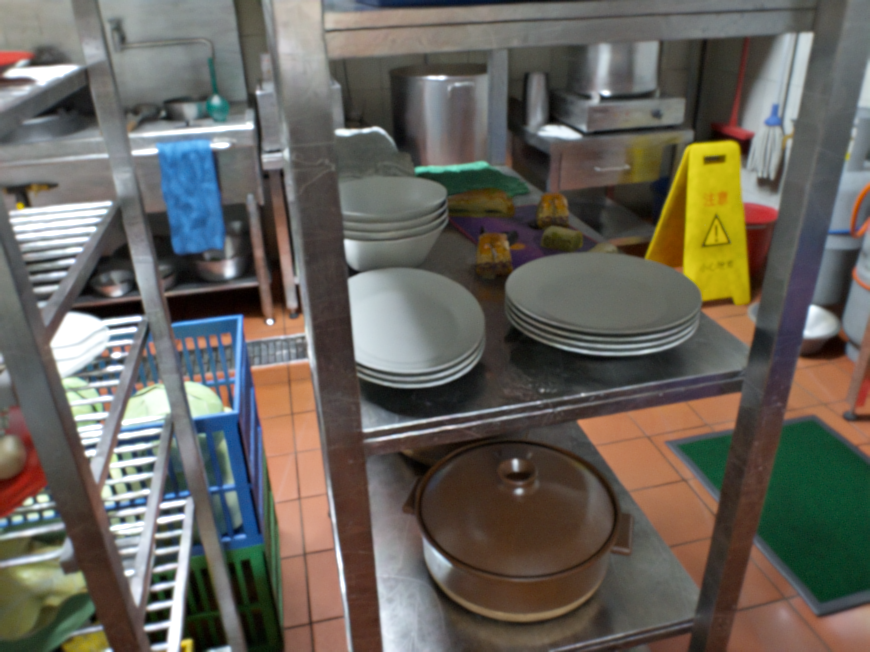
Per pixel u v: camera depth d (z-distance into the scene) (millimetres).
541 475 904
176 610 875
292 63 433
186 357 1442
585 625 836
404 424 614
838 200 2319
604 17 498
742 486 709
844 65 522
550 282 801
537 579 784
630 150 2735
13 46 2653
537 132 2809
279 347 2617
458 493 888
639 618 842
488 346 734
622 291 775
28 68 2698
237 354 1287
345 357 533
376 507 1034
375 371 641
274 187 2487
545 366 694
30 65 2694
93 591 551
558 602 820
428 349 686
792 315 621
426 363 643
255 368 2398
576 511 853
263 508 1330
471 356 657
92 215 811
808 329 2485
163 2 2707
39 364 459
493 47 488
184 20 2751
